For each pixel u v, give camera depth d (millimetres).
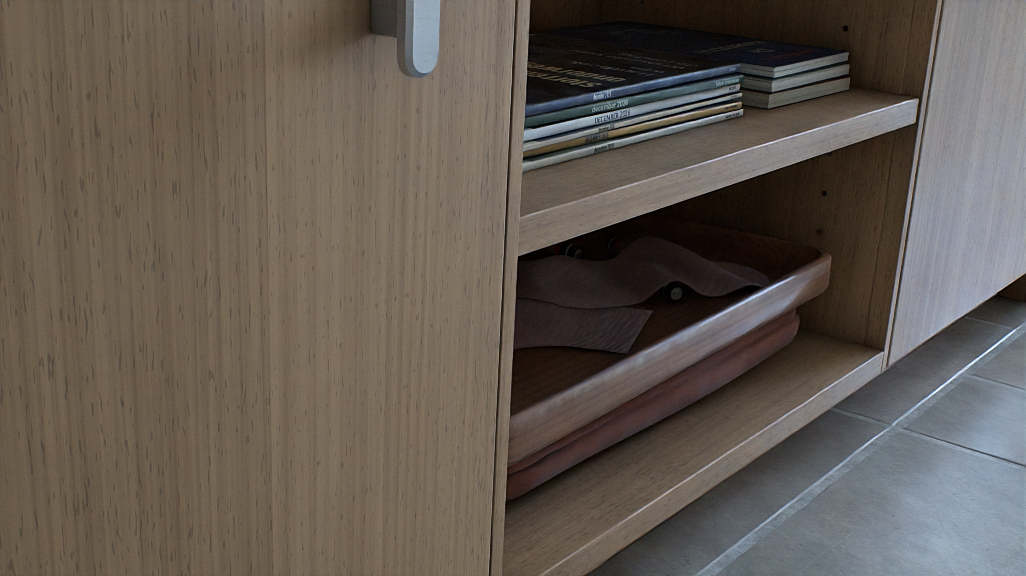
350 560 543
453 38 515
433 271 541
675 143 753
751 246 1017
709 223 1082
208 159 432
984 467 1025
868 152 980
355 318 509
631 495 762
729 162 733
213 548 477
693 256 962
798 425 905
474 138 541
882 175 977
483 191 555
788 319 959
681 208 1095
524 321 867
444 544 595
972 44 998
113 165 403
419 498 571
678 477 787
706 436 845
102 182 401
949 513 949
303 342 489
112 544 439
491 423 602
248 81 437
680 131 784
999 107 1088
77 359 409
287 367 485
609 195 641
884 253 991
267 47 440
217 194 438
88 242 402
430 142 519
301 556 518
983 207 1119
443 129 524
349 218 493
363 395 524
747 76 877
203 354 451
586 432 770
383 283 517
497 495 622
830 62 938
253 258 458
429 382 557
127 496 439
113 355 420
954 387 1181
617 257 996
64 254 396
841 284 1019
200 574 475
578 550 699
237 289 456
